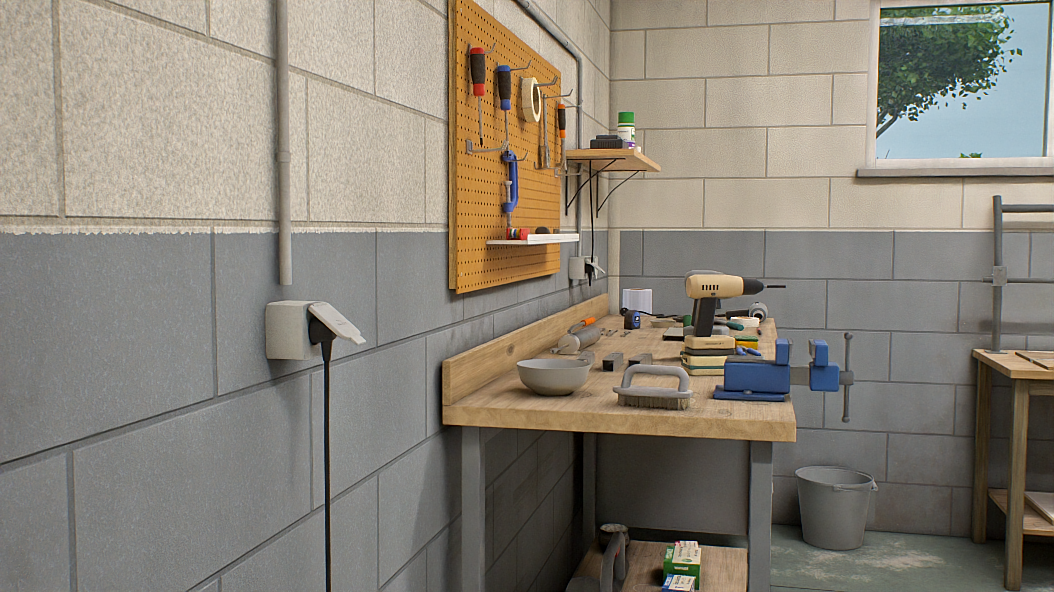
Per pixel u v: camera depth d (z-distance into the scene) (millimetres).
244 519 1234
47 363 883
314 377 1424
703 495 3450
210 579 1159
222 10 1159
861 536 3890
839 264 4053
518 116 2510
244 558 1236
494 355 2301
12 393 842
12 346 841
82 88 922
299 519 1386
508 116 2408
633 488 3506
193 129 1104
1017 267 3900
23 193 850
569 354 2779
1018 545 3413
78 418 926
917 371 4014
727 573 3139
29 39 854
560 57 3151
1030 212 3811
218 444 1170
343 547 1539
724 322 3598
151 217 1031
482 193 2193
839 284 4059
